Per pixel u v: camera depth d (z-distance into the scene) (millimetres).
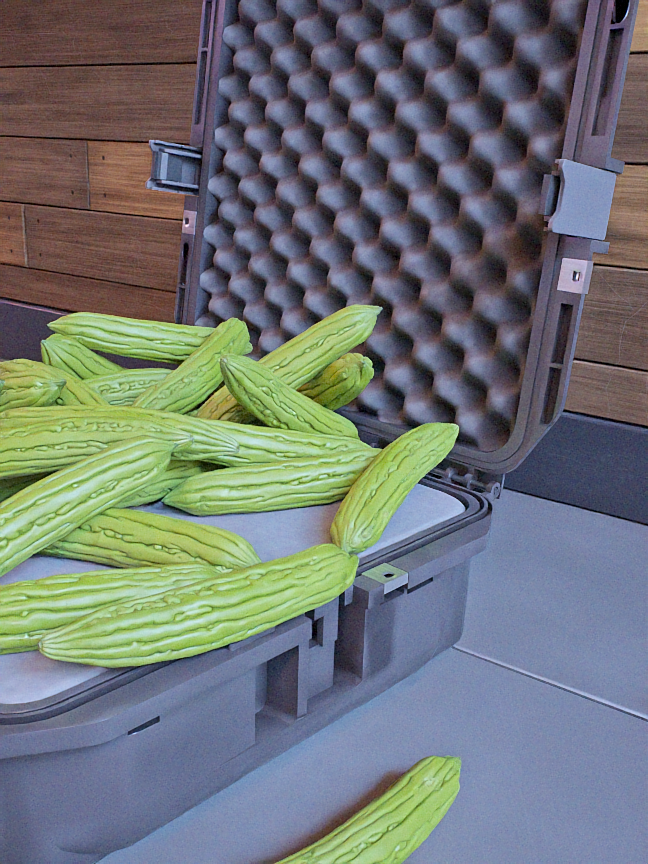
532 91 712
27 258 1488
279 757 596
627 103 895
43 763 450
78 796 458
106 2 1257
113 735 440
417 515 678
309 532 644
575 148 662
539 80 682
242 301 933
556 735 626
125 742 453
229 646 494
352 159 812
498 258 720
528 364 698
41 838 464
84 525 575
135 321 823
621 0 630
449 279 754
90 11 1278
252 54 893
